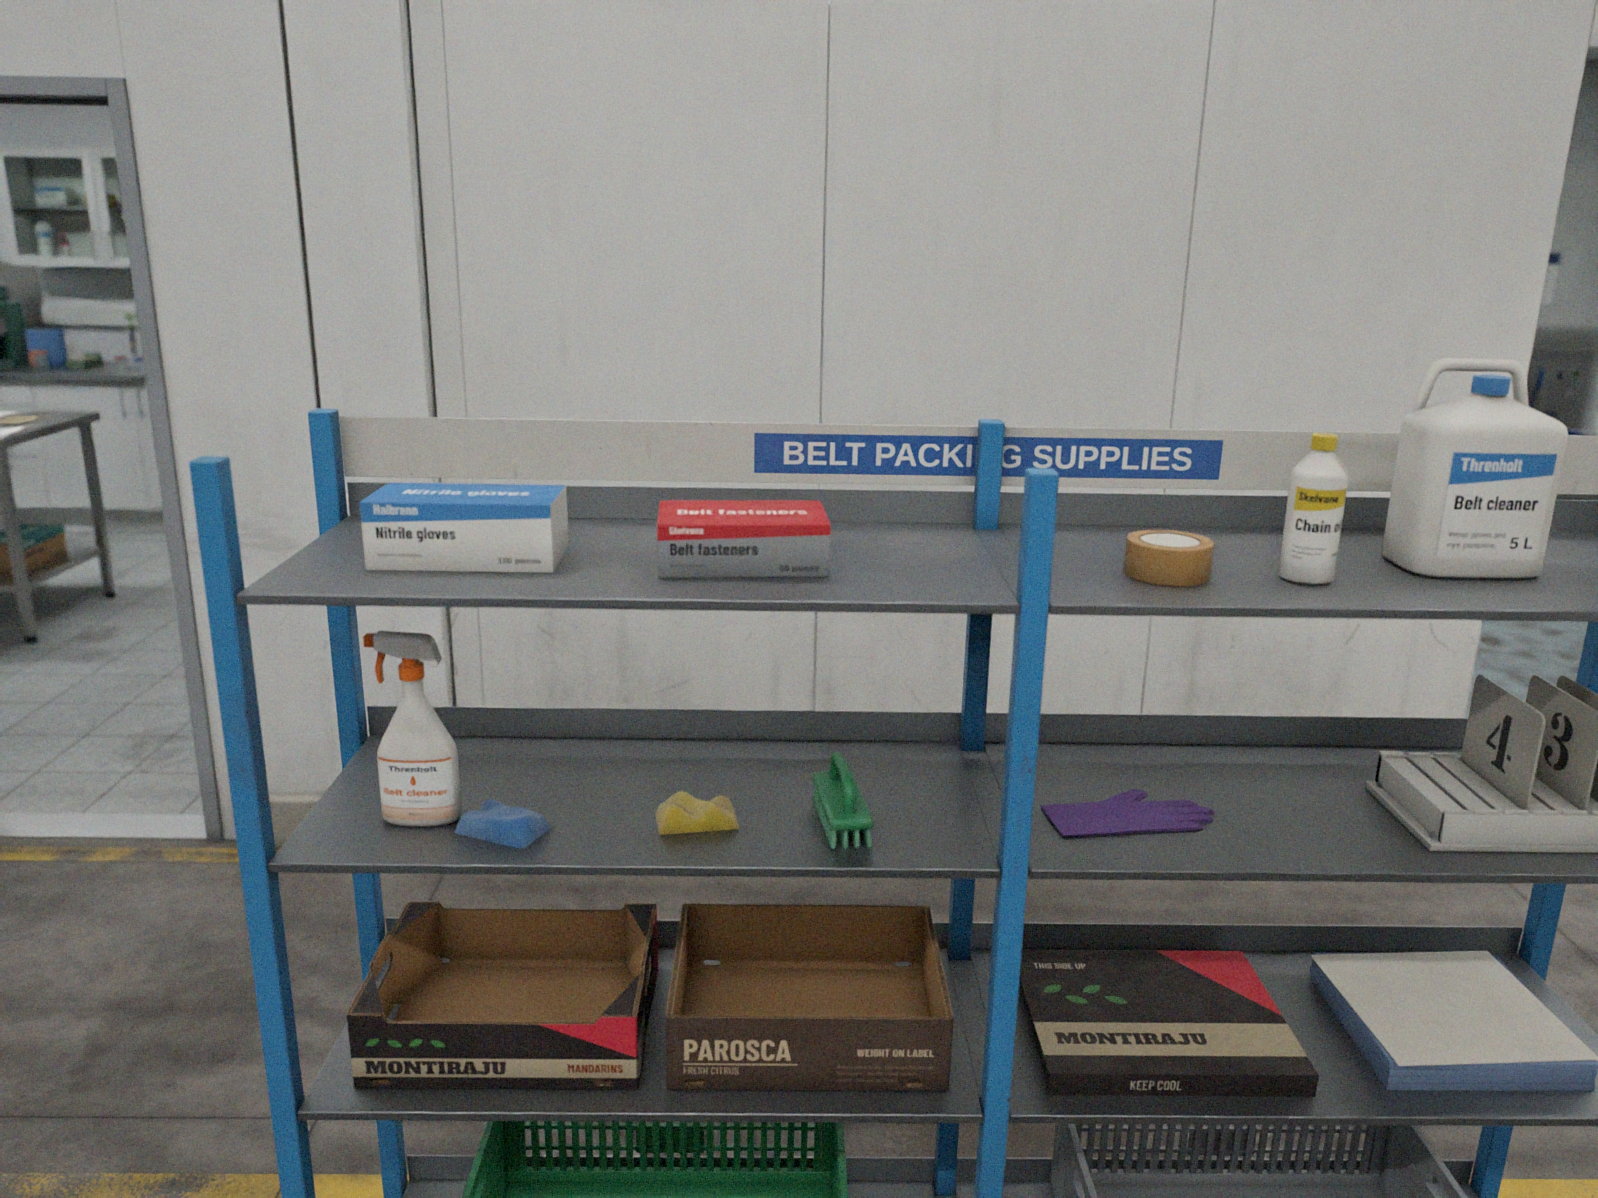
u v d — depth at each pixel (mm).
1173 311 3374
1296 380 3433
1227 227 3312
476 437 1859
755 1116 1732
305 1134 1757
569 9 3137
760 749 1977
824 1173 2233
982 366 3409
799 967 2058
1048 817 1764
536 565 1610
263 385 3347
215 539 1484
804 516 1636
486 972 2032
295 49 3108
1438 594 1592
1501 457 1612
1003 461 1881
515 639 3617
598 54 3168
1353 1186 2255
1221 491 3520
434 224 3283
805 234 3302
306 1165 1763
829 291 3346
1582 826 1684
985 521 1882
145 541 6989
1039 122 3230
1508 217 3315
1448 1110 1763
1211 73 3202
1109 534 1865
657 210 3279
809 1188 2226
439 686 3603
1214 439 1876
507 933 2032
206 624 3539
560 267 3318
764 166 3251
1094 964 2029
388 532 1594
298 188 3215
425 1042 1745
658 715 1999
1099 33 3170
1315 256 3337
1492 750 1773
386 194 3211
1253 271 3346
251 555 3482
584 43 3160
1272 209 3301
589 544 1755
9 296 7273
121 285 7270
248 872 1612
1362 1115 1750
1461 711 3725
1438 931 2134
